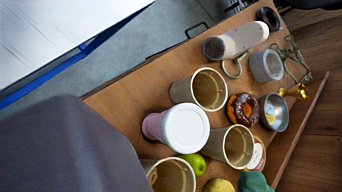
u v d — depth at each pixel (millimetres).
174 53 475
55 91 1115
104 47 1327
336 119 616
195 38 525
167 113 317
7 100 879
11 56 395
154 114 408
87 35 488
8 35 400
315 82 809
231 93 561
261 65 605
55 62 1144
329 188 444
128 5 572
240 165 407
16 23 411
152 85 424
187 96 388
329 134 575
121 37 1412
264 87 660
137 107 394
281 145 584
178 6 1790
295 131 609
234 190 446
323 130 599
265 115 569
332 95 729
